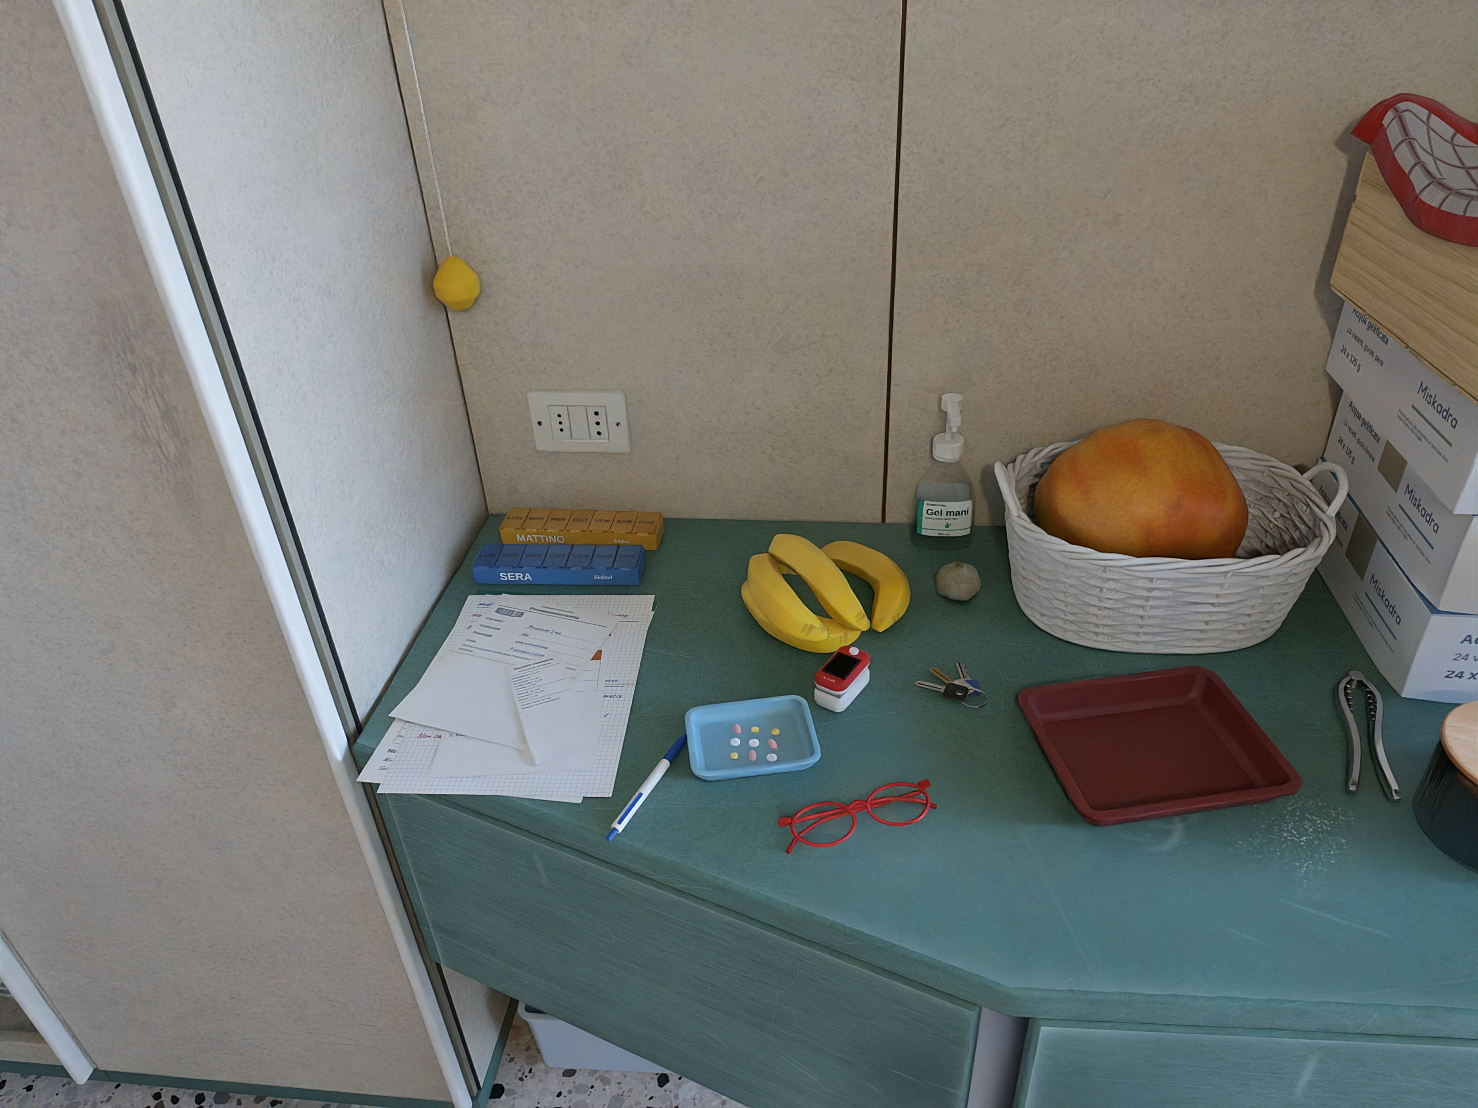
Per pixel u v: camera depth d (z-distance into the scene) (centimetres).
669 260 111.6
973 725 96.7
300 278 87.8
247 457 81.4
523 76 102.8
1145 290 107.8
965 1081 82.4
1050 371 113.9
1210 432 115.8
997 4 94.9
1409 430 92.8
